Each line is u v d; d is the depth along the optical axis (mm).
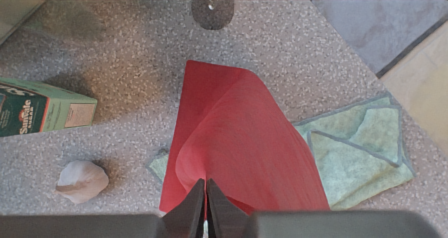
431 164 415
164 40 423
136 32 424
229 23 418
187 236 72
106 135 432
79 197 396
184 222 85
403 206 419
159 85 426
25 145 438
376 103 410
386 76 1289
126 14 424
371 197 420
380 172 389
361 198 406
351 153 395
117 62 427
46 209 441
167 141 429
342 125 414
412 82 1286
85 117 406
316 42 414
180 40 422
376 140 401
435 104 1284
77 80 431
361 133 398
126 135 431
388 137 403
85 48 428
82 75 430
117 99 429
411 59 1283
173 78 425
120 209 436
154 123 429
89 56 428
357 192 407
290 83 418
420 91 1285
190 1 419
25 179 440
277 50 417
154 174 427
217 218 88
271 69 419
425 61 1280
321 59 415
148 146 430
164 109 427
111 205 436
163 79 425
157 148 430
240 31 418
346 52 413
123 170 433
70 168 396
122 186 434
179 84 425
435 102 1284
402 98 1290
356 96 415
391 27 1274
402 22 1271
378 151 405
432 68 1280
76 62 430
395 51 1278
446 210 417
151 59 425
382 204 420
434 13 1265
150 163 427
